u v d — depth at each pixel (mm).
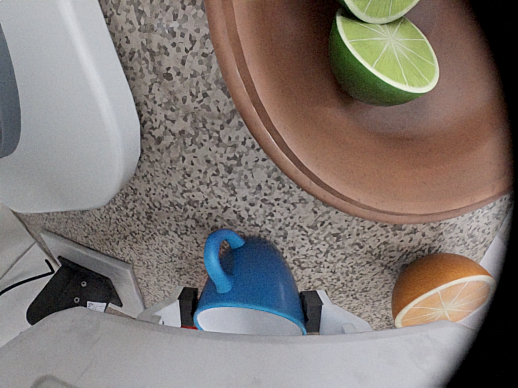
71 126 93
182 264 187
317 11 63
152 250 189
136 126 105
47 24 69
